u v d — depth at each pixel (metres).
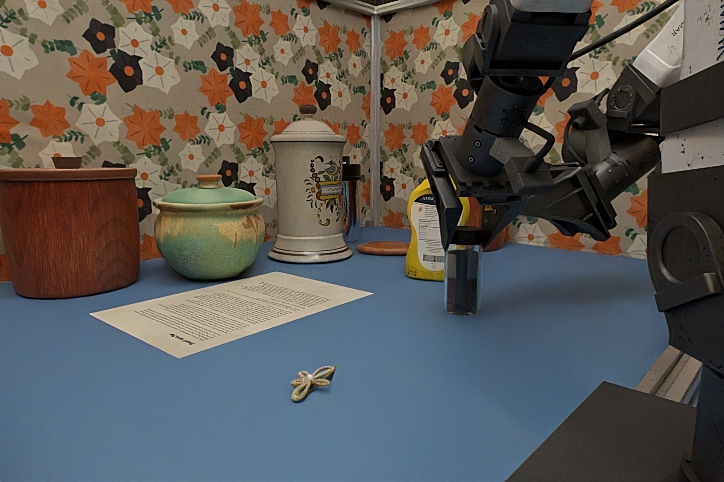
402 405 0.381
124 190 0.703
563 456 0.256
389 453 0.319
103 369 0.446
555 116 1.010
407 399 0.391
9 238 0.653
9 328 0.552
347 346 0.500
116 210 0.689
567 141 0.702
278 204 0.915
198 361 0.463
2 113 0.734
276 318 0.586
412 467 0.305
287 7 1.088
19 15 0.736
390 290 0.710
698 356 0.194
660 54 0.577
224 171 1.018
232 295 0.683
